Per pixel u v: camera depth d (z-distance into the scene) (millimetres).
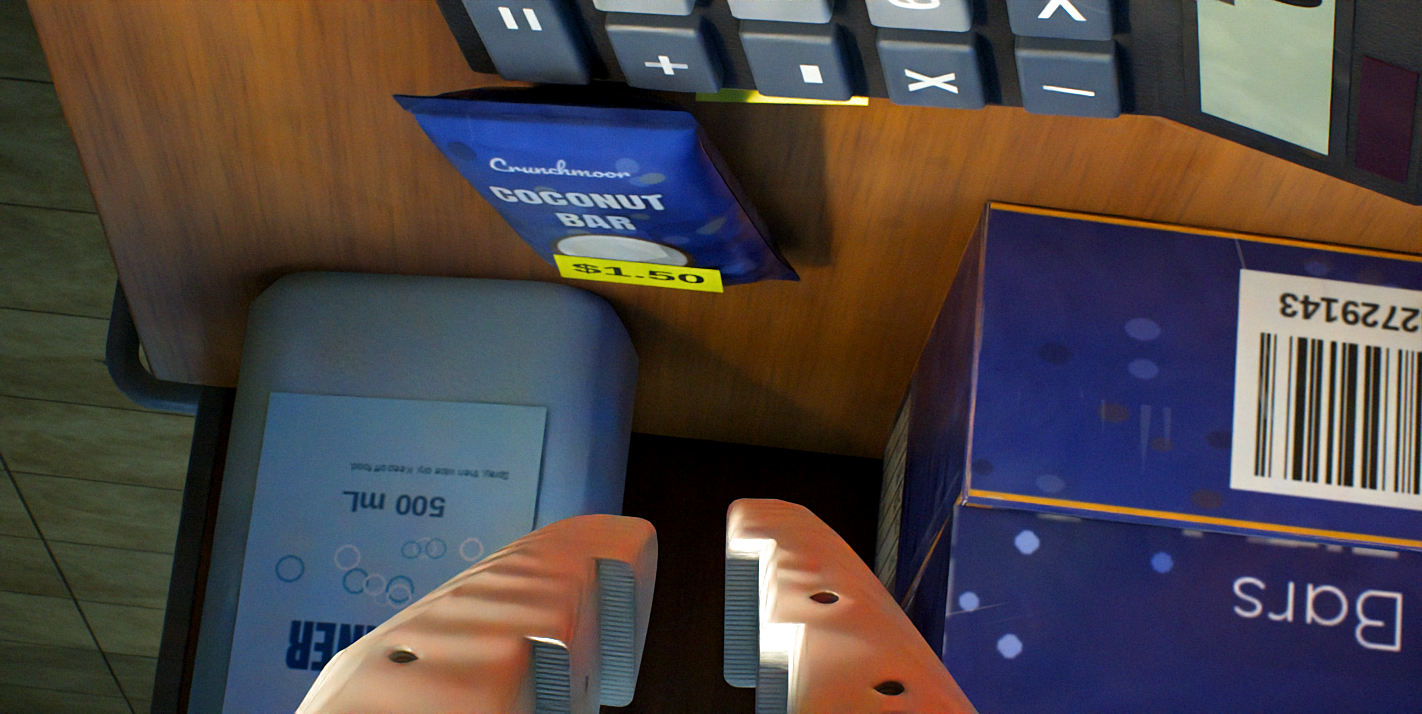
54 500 4015
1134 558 602
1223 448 608
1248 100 514
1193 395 611
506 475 671
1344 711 594
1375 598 602
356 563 668
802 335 705
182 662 786
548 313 683
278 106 614
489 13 527
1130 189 611
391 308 688
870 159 610
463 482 671
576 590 191
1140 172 603
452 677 182
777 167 618
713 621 773
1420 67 477
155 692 783
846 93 538
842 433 766
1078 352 613
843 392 738
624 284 687
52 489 3969
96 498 3986
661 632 771
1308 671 596
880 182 620
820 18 512
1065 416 608
